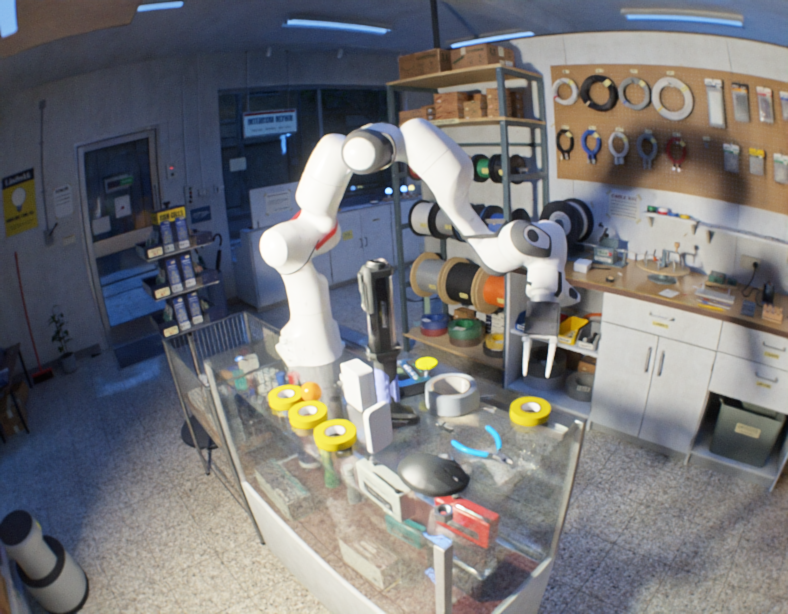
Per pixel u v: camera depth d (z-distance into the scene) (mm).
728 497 1582
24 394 2615
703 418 1964
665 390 1907
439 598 672
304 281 1141
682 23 2742
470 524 877
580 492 1884
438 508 674
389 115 2880
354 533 1094
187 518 1780
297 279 1134
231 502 1927
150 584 1337
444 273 3082
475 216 1058
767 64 1378
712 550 1320
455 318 3489
